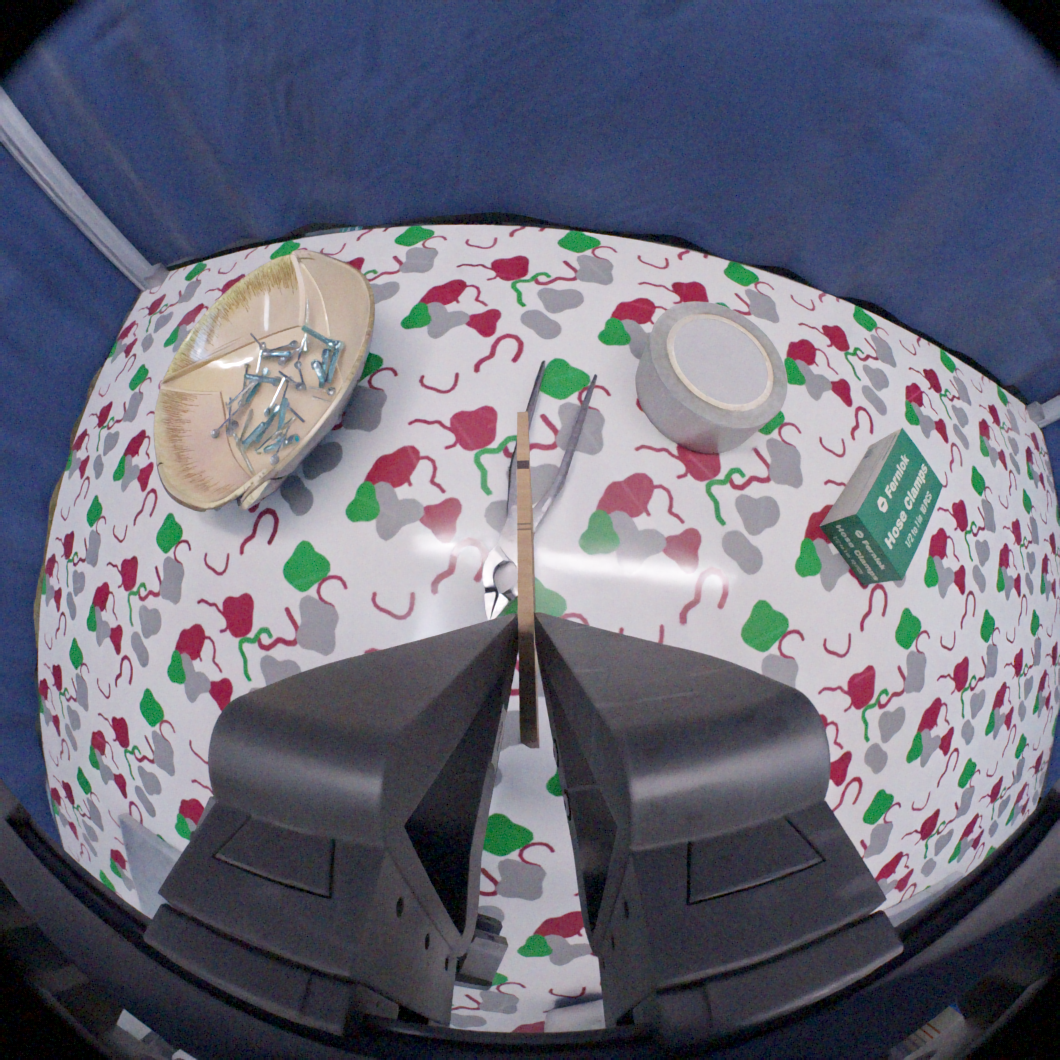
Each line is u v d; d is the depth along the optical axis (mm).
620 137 241
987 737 223
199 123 175
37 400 238
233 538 279
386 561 276
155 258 350
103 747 223
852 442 300
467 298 329
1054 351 214
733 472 292
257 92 174
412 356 314
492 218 445
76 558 271
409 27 144
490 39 165
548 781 241
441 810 54
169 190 245
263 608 267
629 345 317
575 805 54
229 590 269
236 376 303
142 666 249
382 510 284
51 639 246
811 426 302
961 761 221
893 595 267
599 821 52
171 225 298
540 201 332
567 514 284
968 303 258
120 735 230
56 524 280
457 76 199
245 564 274
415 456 294
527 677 91
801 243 308
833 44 92
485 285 332
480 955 101
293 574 273
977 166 114
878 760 233
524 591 104
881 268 288
